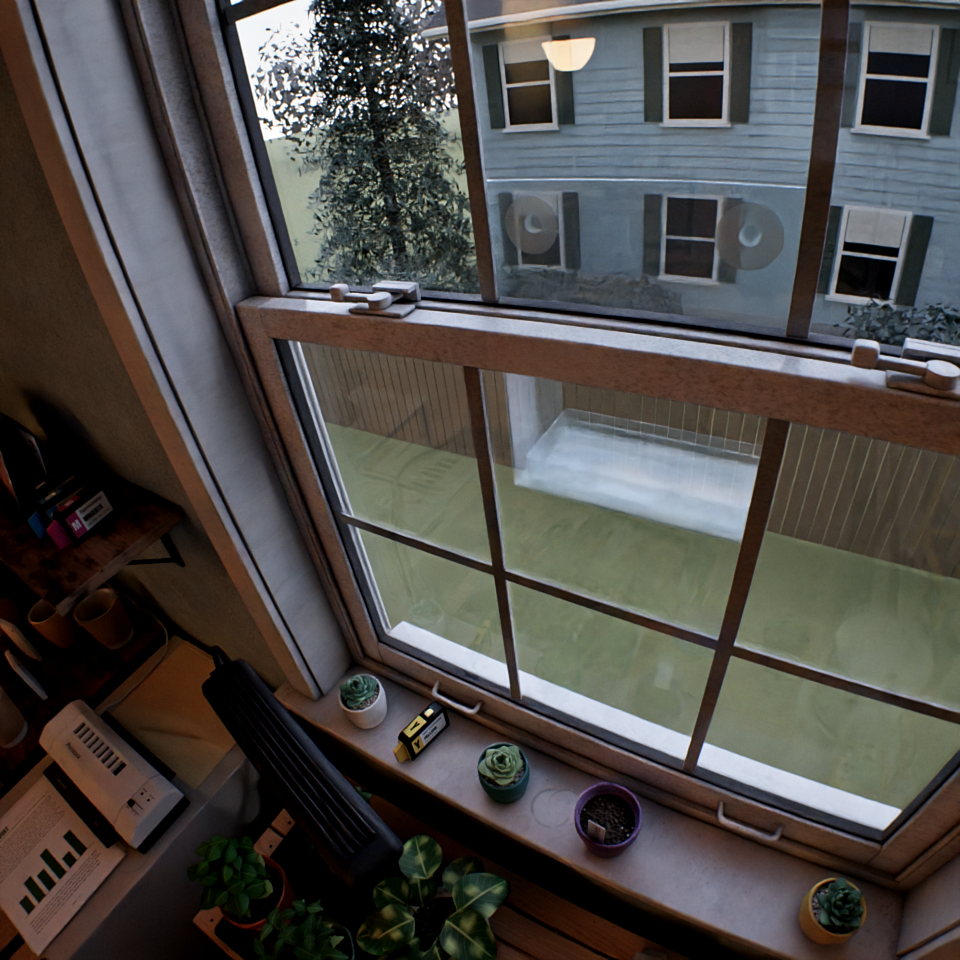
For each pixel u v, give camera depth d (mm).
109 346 633
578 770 798
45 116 426
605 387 434
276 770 503
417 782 815
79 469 914
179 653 1182
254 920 763
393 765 838
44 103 416
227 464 683
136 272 530
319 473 732
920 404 317
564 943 768
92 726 965
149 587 1201
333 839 450
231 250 598
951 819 489
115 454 830
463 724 881
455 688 876
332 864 436
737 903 622
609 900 862
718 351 388
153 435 705
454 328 477
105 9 424
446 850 906
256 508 738
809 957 554
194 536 836
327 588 882
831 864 626
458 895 669
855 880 611
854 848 599
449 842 916
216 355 635
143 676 1143
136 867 819
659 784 734
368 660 975
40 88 408
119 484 858
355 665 996
